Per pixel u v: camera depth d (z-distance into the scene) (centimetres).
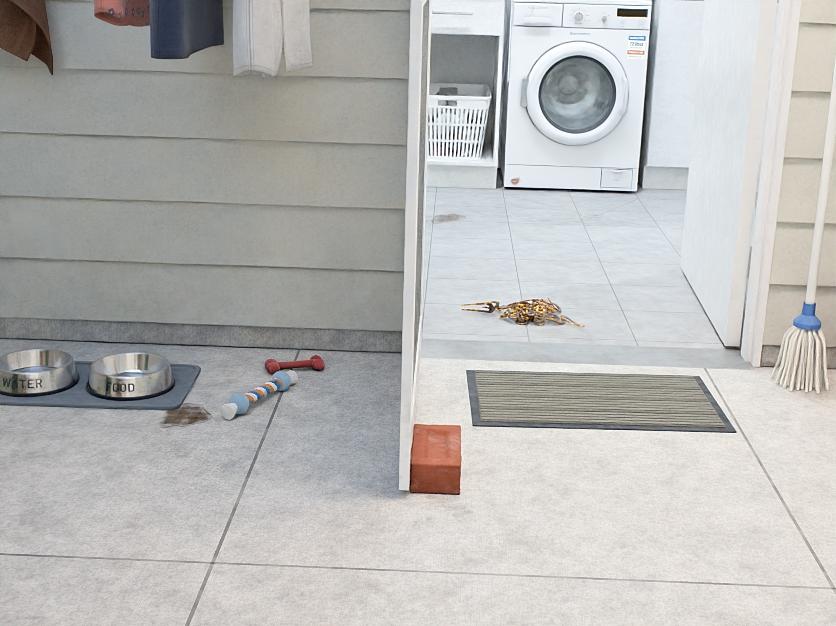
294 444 261.8
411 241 222.1
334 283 318.9
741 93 326.3
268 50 247.7
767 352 320.3
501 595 202.6
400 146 308.2
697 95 398.3
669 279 405.2
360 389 295.6
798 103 301.5
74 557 211.0
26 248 318.4
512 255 431.4
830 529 229.5
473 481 246.0
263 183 311.5
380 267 316.5
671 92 544.6
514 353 324.0
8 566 207.4
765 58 310.8
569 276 405.4
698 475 251.9
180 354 317.2
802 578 211.0
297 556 213.6
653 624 195.0
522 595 202.7
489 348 327.5
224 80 304.8
